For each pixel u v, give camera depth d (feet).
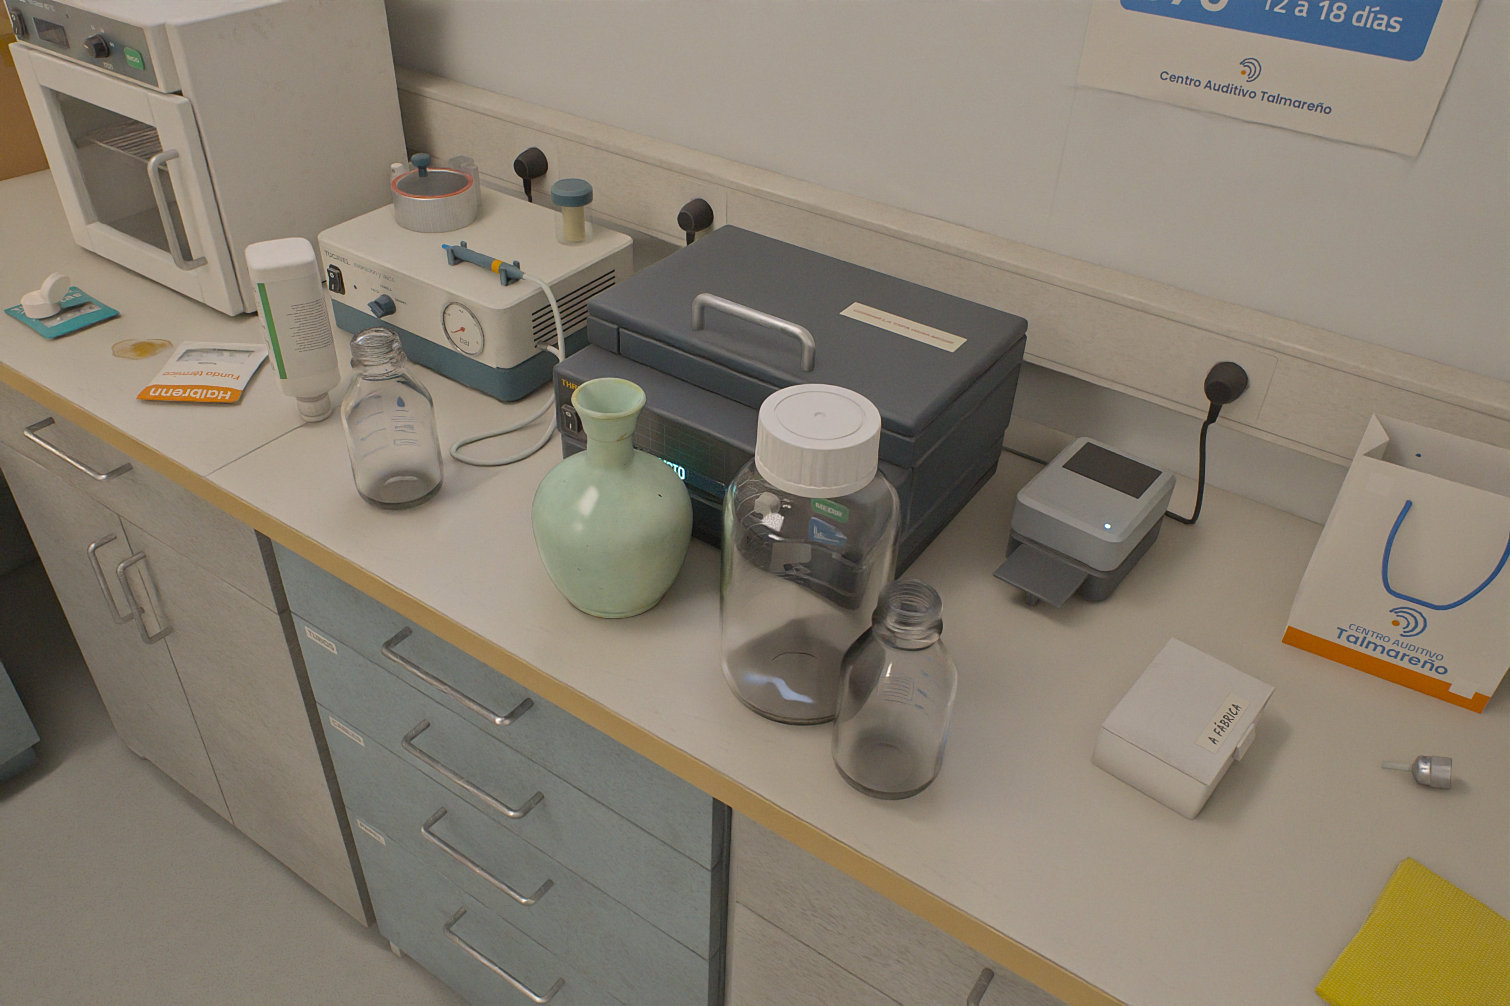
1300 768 2.975
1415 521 2.972
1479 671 3.090
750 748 2.964
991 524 3.755
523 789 3.791
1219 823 2.826
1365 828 2.829
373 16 4.618
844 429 2.625
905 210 4.121
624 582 3.170
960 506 3.744
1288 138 3.312
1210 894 2.663
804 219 4.204
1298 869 2.727
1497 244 3.144
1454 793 2.927
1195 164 3.494
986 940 2.599
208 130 4.214
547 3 4.614
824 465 2.586
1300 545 3.724
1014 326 3.576
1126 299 3.648
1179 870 2.713
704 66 4.333
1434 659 3.134
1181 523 3.795
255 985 5.511
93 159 4.939
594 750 3.396
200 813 6.287
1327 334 3.478
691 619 3.343
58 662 7.147
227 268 4.495
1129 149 3.585
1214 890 2.672
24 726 6.137
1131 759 2.863
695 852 3.349
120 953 5.617
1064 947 2.541
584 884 3.878
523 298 4.036
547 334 4.210
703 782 2.954
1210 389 3.521
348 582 3.559
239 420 4.083
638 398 3.094
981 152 3.869
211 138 4.235
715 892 3.449
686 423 3.376
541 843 3.913
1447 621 3.058
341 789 4.756
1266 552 3.688
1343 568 3.138
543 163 4.784
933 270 3.999
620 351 3.642
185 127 4.144
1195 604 3.474
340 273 4.391
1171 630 3.378
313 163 4.637
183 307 4.730
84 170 4.925
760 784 2.872
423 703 3.906
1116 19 3.413
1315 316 3.510
